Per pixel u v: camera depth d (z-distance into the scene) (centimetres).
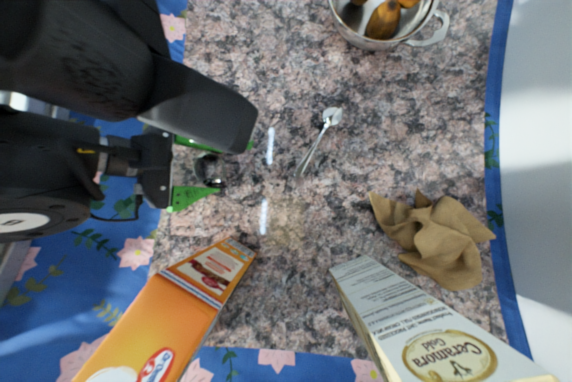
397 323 16.2
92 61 7.3
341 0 37.6
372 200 30.4
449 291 31.6
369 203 33.1
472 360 12.5
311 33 37.0
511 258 32.2
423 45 31.5
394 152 34.3
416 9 35.5
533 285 30.2
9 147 15.3
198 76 8.9
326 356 30.4
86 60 7.2
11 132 16.5
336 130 34.7
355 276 26.0
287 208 32.9
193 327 13.9
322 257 32.0
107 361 13.7
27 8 5.9
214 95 9.1
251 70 36.0
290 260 31.8
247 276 31.5
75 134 18.6
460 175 33.9
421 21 32.8
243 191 33.2
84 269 31.7
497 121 35.3
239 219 32.6
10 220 14.7
